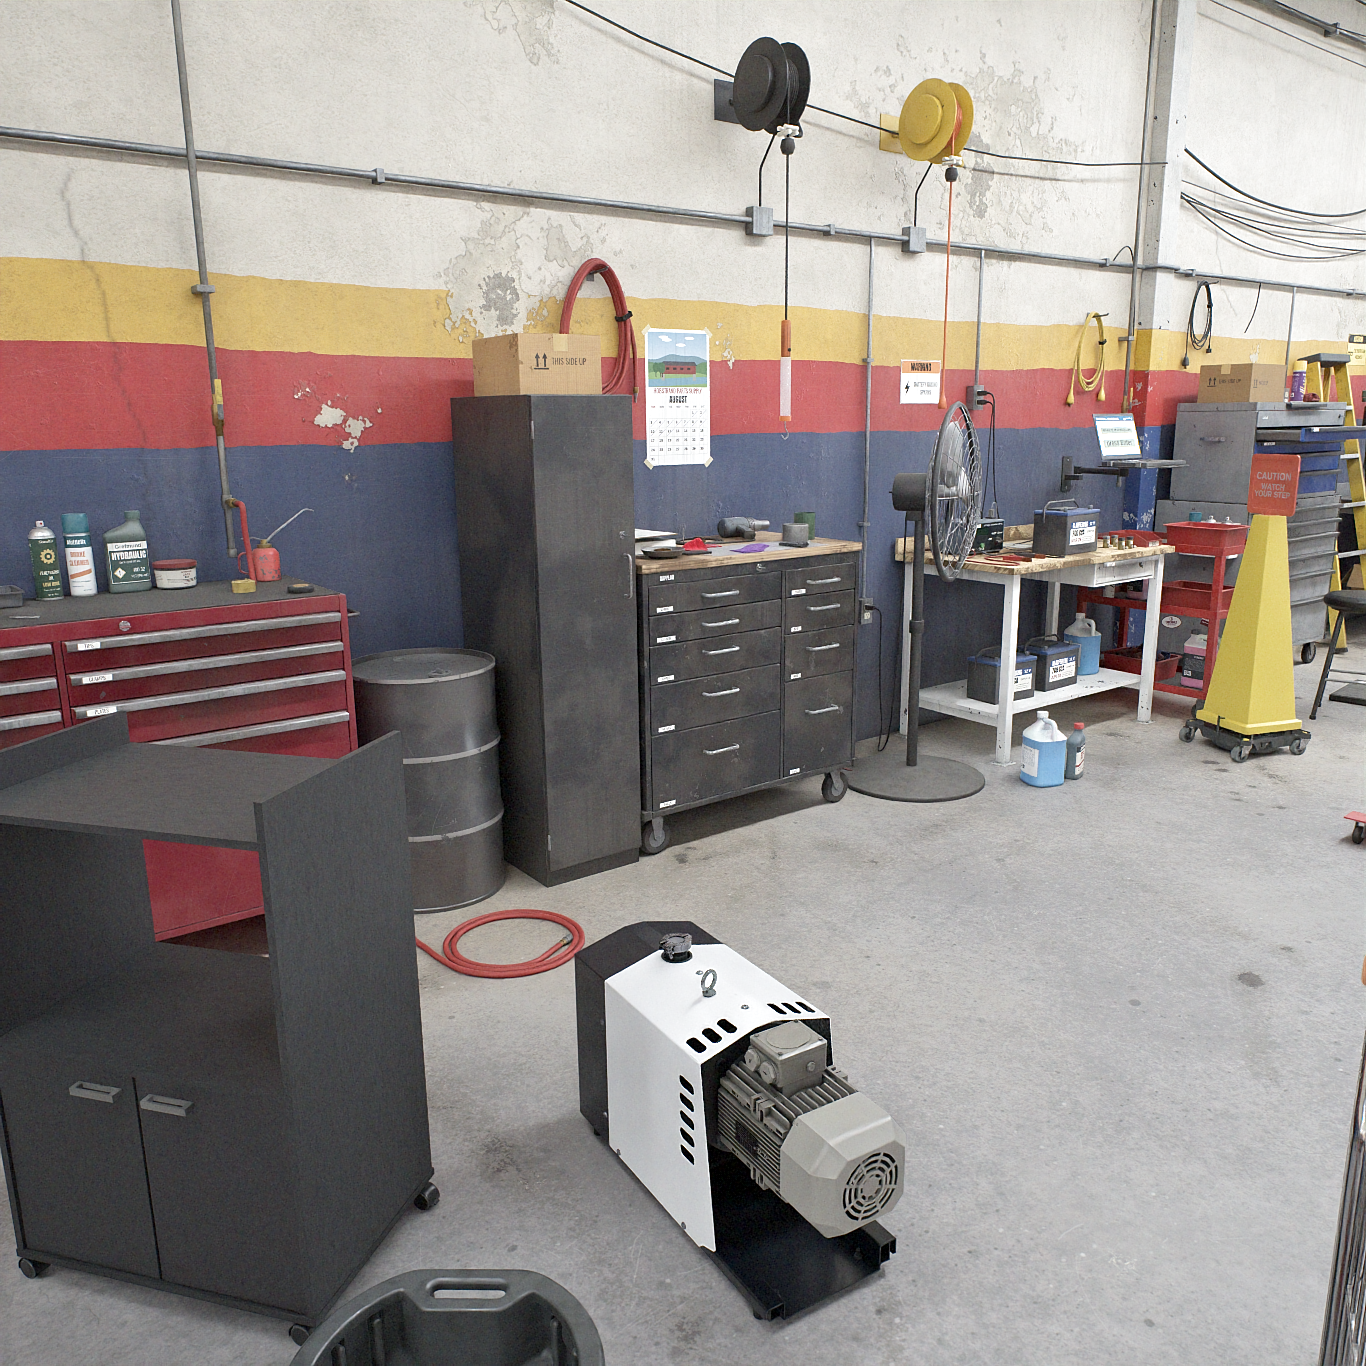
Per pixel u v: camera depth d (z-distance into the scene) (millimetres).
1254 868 3729
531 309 3861
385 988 1975
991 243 5172
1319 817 4188
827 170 4525
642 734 3739
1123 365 5941
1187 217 6050
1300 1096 2491
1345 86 6780
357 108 3404
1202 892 3549
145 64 3055
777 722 4073
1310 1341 1837
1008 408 5448
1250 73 6164
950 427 4187
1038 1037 2737
